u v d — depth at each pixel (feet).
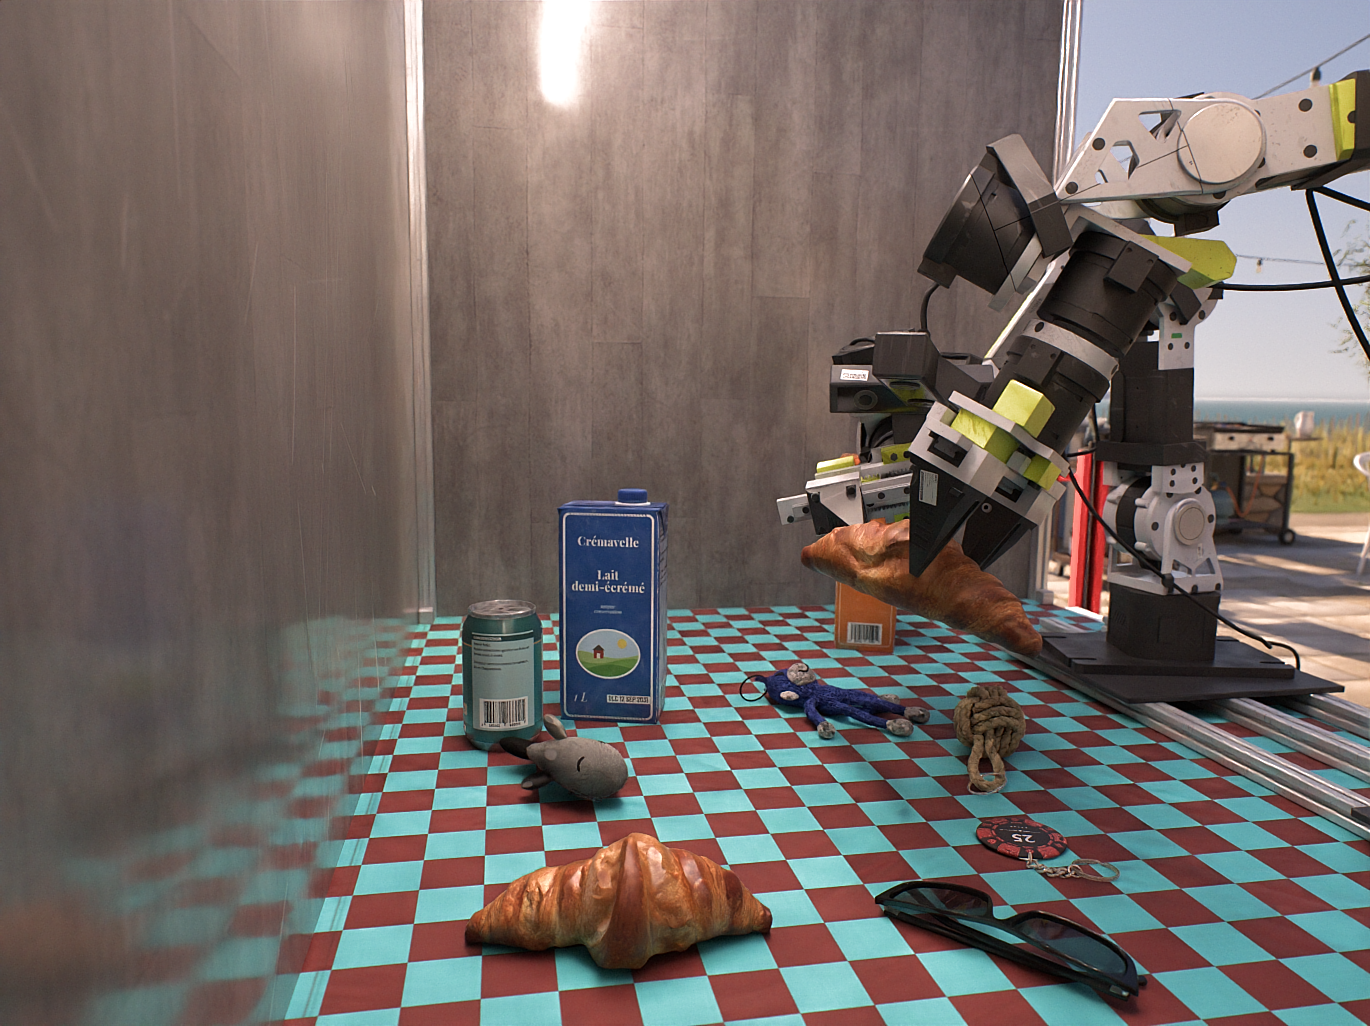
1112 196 1.753
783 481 4.352
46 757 0.729
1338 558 22.964
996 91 4.300
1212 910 1.849
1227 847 2.109
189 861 1.057
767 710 2.979
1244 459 26.196
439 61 3.854
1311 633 15.596
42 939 0.719
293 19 1.668
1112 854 2.070
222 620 1.194
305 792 1.680
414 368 3.928
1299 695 3.025
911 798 2.344
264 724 1.398
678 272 4.141
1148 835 2.162
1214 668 3.083
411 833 2.128
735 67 4.074
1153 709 2.842
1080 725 2.877
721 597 4.369
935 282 2.079
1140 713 2.907
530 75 3.925
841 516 2.366
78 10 0.804
